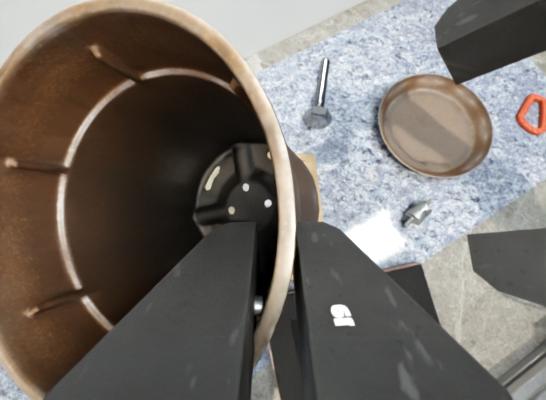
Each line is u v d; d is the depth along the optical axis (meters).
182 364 0.053
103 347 0.057
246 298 0.068
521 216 0.488
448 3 0.597
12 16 0.303
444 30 0.097
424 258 0.469
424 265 0.467
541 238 0.067
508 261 0.070
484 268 0.073
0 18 0.299
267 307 0.080
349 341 0.057
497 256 0.072
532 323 0.446
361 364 0.053
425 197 0.494
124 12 0.100
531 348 0.437
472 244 0.076
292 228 0.078
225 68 0.100
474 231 0.481
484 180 0.502
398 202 0.491
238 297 0.068
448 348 0.056
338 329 0.060
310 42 0.570
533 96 0.533
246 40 0.518
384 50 0.566
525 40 0.092
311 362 0.054
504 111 0.536
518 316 0.449
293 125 0.524
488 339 0.440
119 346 0.057
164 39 0.111
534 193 0.498
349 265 0.078
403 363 0.053
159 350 0.056
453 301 0.453
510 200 0.494
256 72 0.552
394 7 0.593
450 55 0.099
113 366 0.053
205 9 0.420
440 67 0.558
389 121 0.522
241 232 0.093
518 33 0.089
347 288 0.071
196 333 0.059
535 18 0.084
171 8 0.091
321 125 0.508
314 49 0.565
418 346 0.056
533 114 0.535
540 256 0.066
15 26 0.313
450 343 0.057
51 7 0.316
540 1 0.079
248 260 0.080
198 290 0.070
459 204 0.491
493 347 0.437
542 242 0.067
